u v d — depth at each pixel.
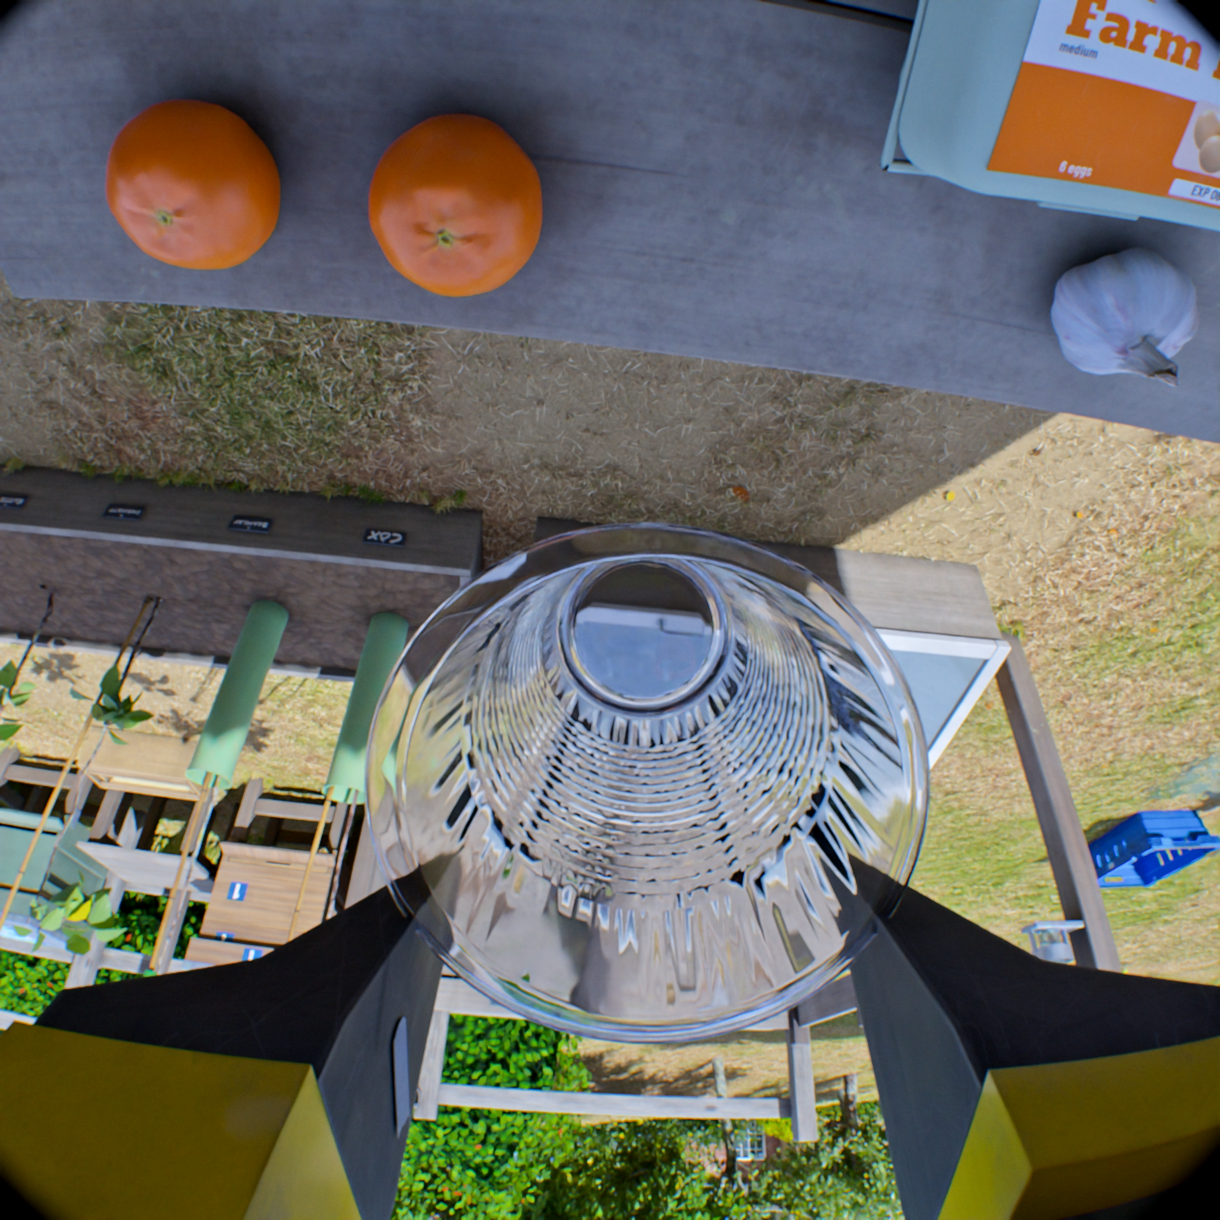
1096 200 0.203
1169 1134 0.053
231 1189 0.055
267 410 1.469
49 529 1.512
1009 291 0.300
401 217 0.240
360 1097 0.079
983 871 3.694
